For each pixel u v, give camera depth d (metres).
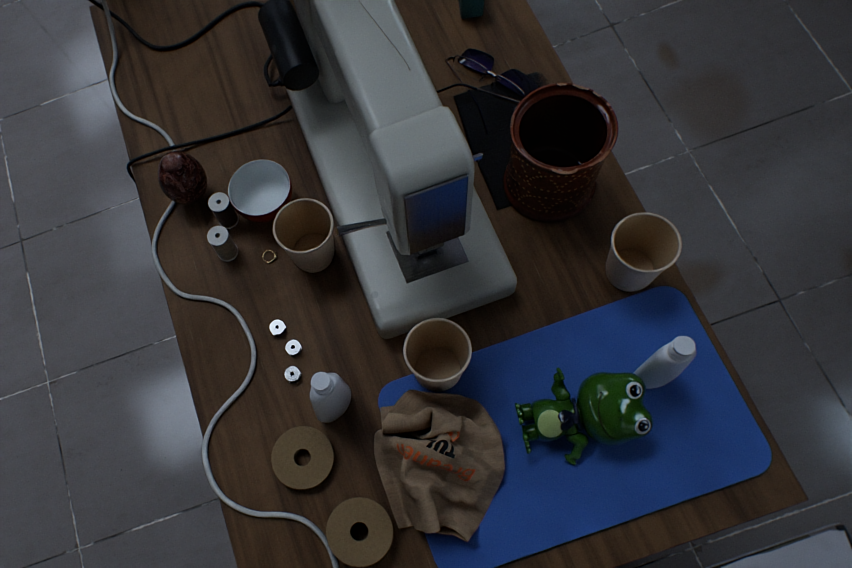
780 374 1.634
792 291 1.692
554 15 2.038
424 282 0.961
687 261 1.750
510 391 0.943
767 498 0.863
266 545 0.927
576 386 0.933
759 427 0.886
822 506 1.534
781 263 1.717
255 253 1.067
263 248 1.068
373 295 0.966
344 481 0.940
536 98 0.938
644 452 0.895
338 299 1.025
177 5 1.247
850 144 1.790
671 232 0.902
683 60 1.933
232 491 0.956
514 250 1.012
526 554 0.876
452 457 0.861
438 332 0.925
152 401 1.826
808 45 1.895
